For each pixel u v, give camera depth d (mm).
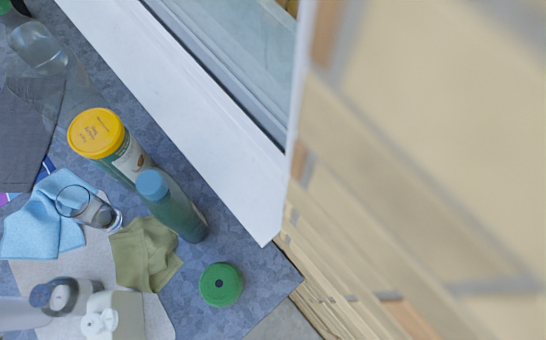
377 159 166
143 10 616
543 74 81
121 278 637
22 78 798
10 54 827
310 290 732
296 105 323
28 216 656
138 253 658
